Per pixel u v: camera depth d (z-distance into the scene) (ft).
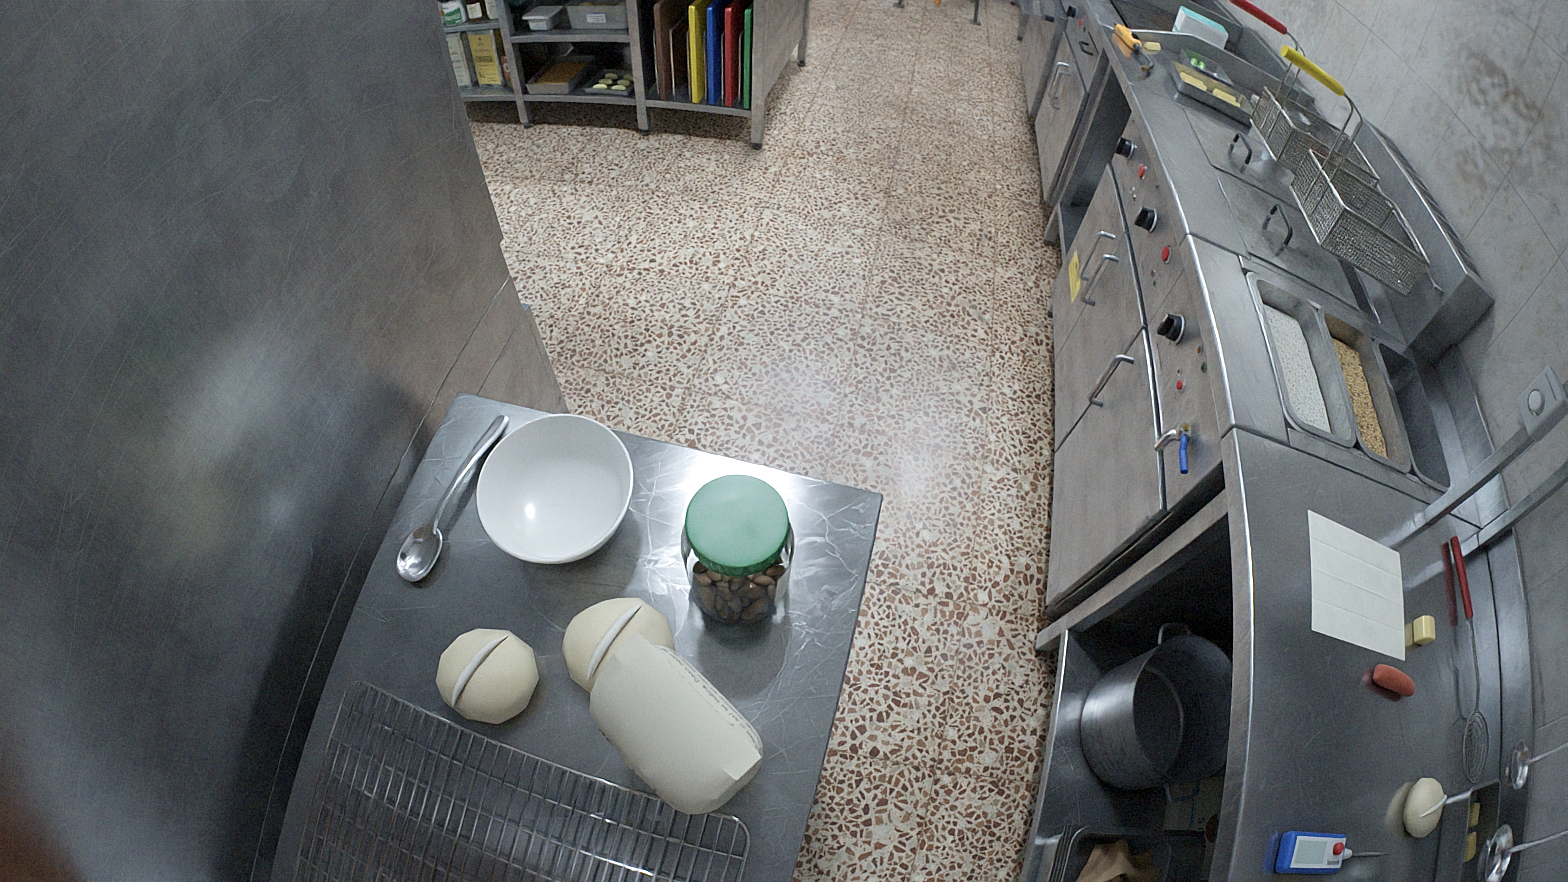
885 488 5.325
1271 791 1.500
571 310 6.215
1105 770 3.394
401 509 1.910
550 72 7.642
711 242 6.724
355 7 1.172
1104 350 4.214
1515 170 1.486
